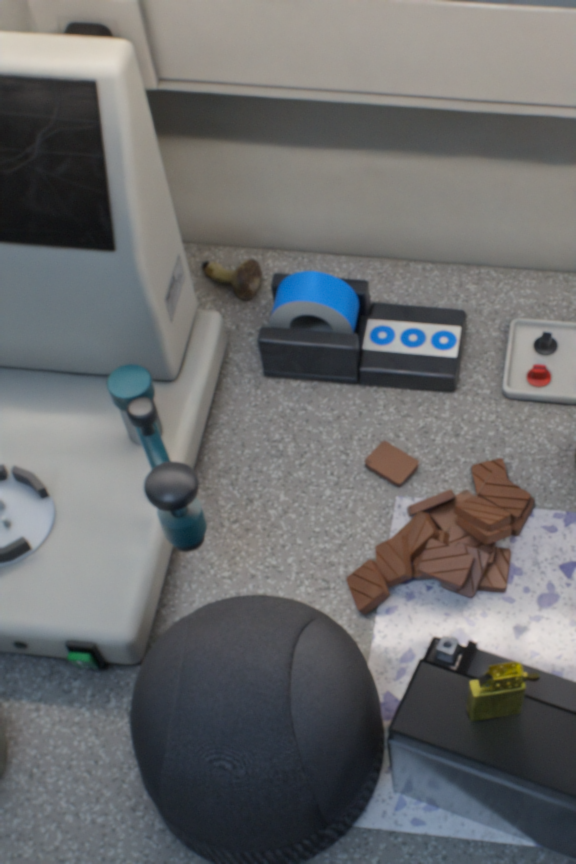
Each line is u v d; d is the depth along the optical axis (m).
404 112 1.142
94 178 0.984
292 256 1.290
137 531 1.069
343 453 1.167
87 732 1.032
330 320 1.172
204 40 1.042
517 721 0.916
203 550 1.117
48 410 1.134
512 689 0.887
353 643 0.968
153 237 1.042
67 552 1.060
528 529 1.121
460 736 0.911
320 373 1.198
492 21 0.997
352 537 1.122
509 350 1.209
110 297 1.060
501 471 1.140
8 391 1.145
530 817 0.939
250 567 1.108
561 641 1.065
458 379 1.208
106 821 0.995
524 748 0.905
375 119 1.152
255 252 1.294
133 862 0.978
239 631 0.915
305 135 1.176
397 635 1.071
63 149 0.974
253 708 0.889
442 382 1.188
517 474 1.152
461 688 0.930
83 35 1.020
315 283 1.166
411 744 0.917
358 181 1.213
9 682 1.056
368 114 1.148
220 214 1.269
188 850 0.982
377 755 0.986
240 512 1.137
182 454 1.113
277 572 1.105
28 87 0.951
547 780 0.893
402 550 1.087
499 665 0.877
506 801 0.932
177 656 0.913
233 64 1.058
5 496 1.086
